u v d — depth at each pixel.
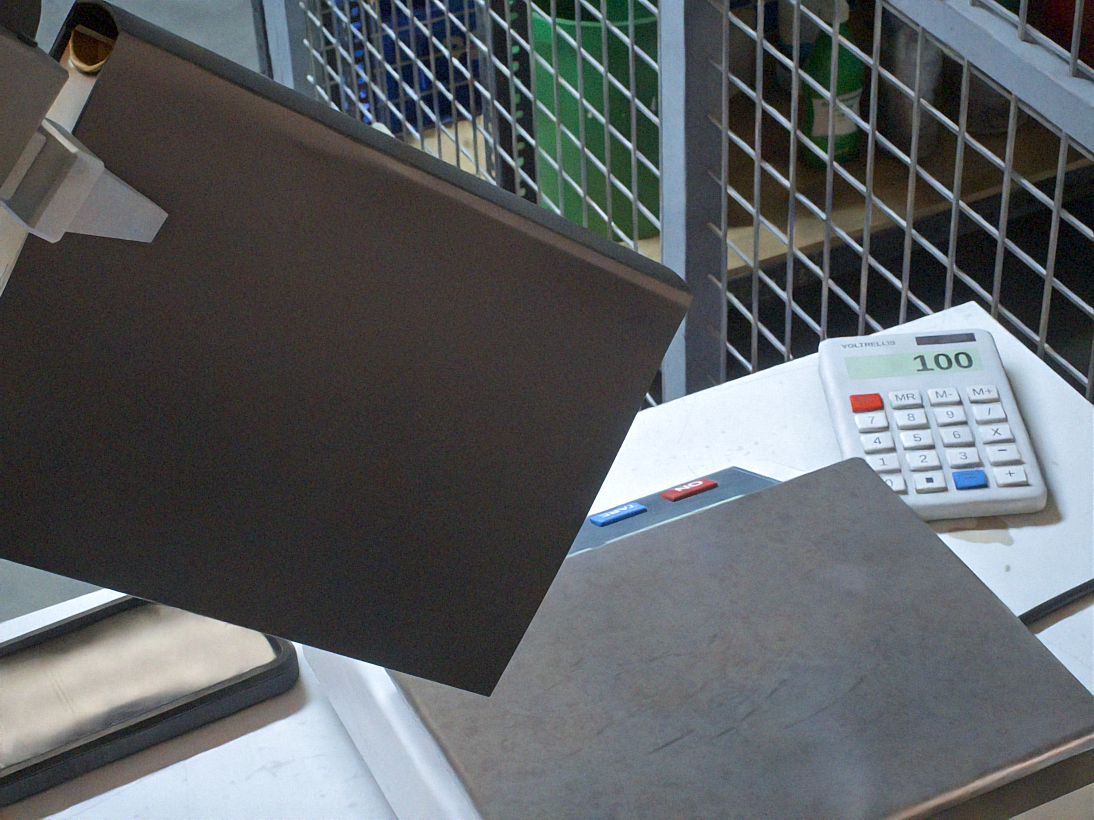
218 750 1.063
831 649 0.943
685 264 1.810
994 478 1.178
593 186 2.582
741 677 0.932
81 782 1.050
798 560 0.988
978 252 3.017
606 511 1.123
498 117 2.313
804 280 2.638
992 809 0.901
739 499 1.023
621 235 1.968
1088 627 1.105
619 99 2.498
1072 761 0.920
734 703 0.920
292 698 1.089
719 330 1.865
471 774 0.894
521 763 0.898
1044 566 1.142
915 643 0.943
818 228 2.642
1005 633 0.946
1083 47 2.825
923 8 1.376
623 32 2.435
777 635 0.951
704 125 1.738
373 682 0.976
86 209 0.630
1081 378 1.363
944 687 0.922
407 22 2.900
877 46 1.463
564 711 0.920
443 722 0.918
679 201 1.782
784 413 1.252
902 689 0.922
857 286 2.964
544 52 2.481
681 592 0.975
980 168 2.733
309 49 2.682
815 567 0.984
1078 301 1.341
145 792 1.043
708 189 1.776
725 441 1.234
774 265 2.605
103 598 1.152
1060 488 1.191
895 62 2.682
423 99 2.986
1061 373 2.795
